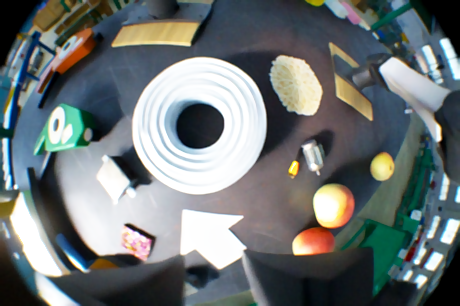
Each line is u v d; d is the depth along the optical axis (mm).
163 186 197
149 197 193
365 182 279
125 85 183
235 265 216
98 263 141
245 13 219
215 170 153
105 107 177
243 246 217
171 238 198
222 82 157
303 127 236
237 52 216
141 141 142
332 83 254
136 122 140
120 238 180
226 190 213
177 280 50
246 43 219
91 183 171
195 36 203
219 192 211
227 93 156
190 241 202
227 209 213
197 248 204
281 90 225
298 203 235
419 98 57
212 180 156
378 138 295
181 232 201
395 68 104
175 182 147
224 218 211
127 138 187
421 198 1279
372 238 954
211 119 209
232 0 214
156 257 191
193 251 204
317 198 214
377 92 306
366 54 309
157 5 136
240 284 218
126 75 183
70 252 114
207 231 207
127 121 186
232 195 215
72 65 145
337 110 254
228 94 156
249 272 62
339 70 239
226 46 212
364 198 280
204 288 205
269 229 226
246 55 219
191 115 204
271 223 226
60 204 147
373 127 289
